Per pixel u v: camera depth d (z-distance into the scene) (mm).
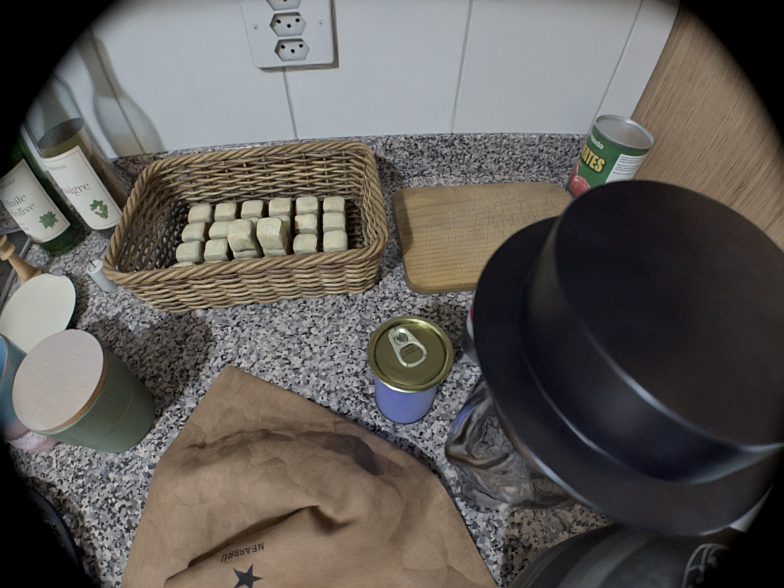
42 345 242
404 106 436
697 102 361
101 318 363
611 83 430
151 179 386
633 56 399
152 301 339
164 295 328
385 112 439
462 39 375
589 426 106
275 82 391
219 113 411
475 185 477
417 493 264
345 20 347
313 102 417
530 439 111
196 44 343
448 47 381
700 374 87
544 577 140
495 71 409
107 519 255
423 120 454
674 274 106
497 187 477
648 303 99
